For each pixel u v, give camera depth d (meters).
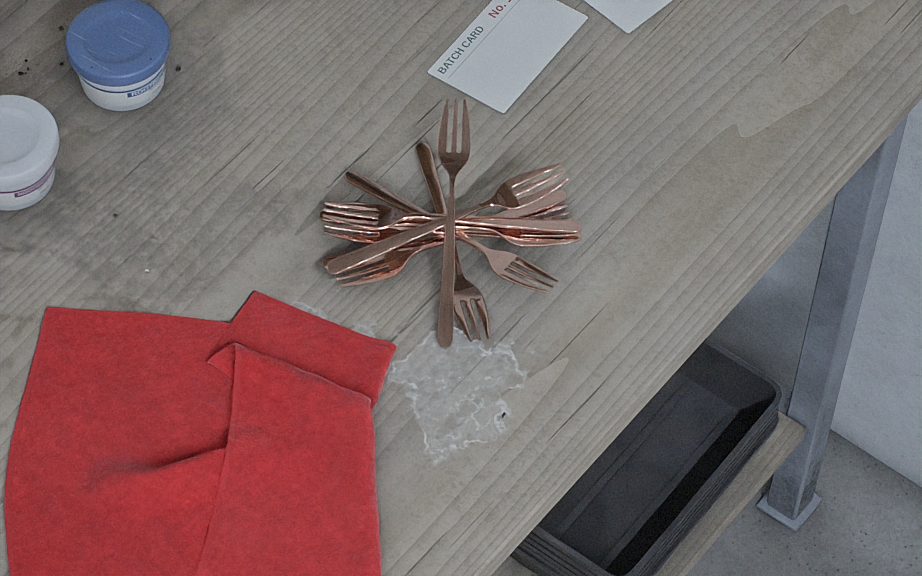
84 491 1.938
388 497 1.944
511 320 2.035
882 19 2.215
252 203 2.096
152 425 1.973
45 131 2.061
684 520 2.571
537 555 2.585
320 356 2.007
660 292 2.052
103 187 2.103
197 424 1.974
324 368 2.001
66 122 2.140
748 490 2.712
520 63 2.180
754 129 2.146
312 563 1.907
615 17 2.210
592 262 2.068
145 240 2.074
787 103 2.162
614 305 2.045
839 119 2.153
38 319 2.030
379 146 2.130
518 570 2.655
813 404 2.721
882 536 2.910
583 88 2.168
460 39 2.194
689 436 2.681
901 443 2.910
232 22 2.203
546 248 2.075
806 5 2.223
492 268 2.035
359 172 2.115
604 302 2.046
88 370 2.000
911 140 2.534
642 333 2.030
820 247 2.757
